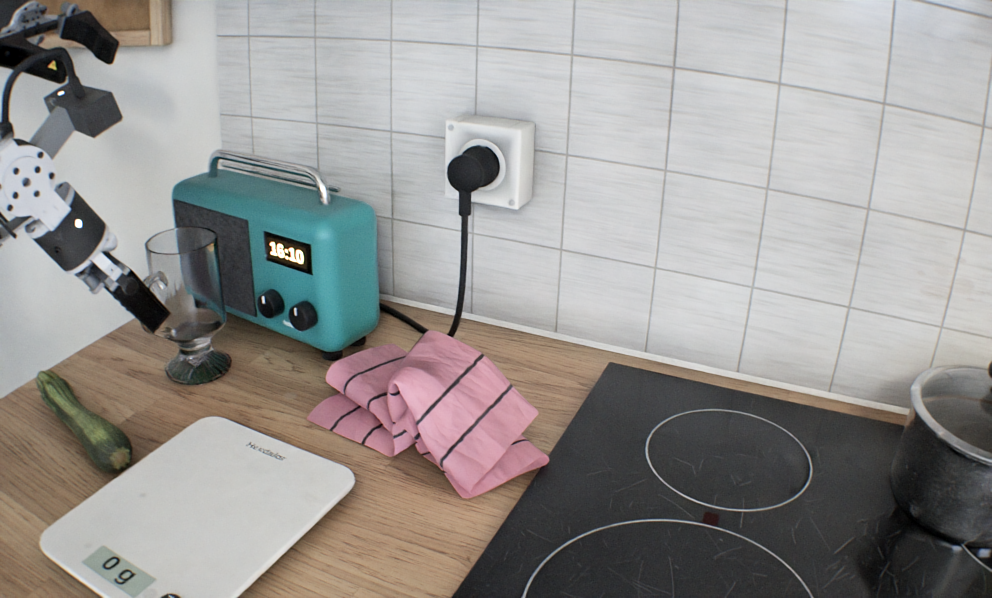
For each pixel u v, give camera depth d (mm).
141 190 1076
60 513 561
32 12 682
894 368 725
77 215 588
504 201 792
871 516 585
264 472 611
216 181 846
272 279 796
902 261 685
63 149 1126
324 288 762
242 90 923
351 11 825
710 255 767
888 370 728
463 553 564
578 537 574
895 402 736
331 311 773
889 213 675
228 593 486
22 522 543
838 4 625
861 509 594
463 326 892
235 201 799
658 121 738
